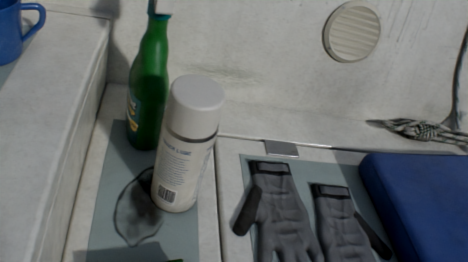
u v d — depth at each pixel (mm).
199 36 633
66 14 554
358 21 645
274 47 660
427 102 764
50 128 368
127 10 595
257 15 627
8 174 309
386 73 714
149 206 473
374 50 679
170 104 376
